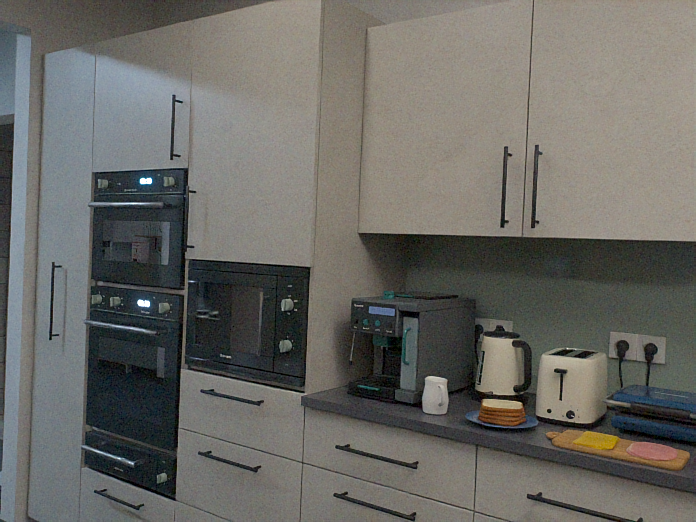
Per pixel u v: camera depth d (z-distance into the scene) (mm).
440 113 2193
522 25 2037
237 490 2354
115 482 2751
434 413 1989
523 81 2033
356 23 2321
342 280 2320
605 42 1896
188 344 2508
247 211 2341
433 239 2594
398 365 2279
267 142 2291
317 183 2190
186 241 2462
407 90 2266
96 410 2831
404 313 2133
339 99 2262
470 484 1845
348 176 2322
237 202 2370
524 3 2034
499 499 1797
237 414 2358
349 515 2077
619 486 1622
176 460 2566
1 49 4483
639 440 1811
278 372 2251
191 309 2501
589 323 2251
